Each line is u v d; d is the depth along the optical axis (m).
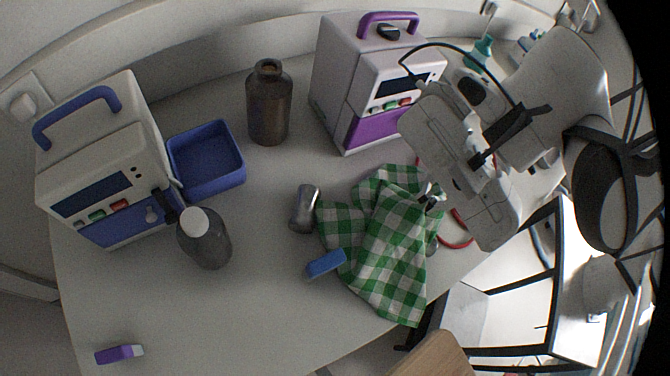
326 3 0.426
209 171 0.480
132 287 0.418
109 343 0.384
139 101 0.312
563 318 0.342
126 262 0.431
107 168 0.269
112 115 0.286
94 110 0.290
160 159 0.345
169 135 0.513
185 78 0.532
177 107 0.536
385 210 0.380
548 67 0.139
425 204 0.349
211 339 0.395
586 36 0.651
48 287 0.989
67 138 0.278
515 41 0.754
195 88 0.554
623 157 0.066
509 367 0.709
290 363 0.384
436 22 0.603
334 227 0.429
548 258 1.321
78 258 0.430
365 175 0.487
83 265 0.426
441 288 0.418
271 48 0.550
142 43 0.368
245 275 0.428
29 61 0.294
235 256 0.438
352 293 0.419
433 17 0.582
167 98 0.546
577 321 0.333
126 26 0.327
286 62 0.582
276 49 0.557
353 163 0.495
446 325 0.989
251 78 0.401
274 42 0.537
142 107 0.324
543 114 0.165
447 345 0.424
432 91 0.285
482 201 0.275
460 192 0.295
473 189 0.223
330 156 0.499
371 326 0.401
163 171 0.335
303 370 0.380
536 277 0.773
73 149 0.273
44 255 0.831
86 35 0.303
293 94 0.548
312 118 0.527
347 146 0.468
